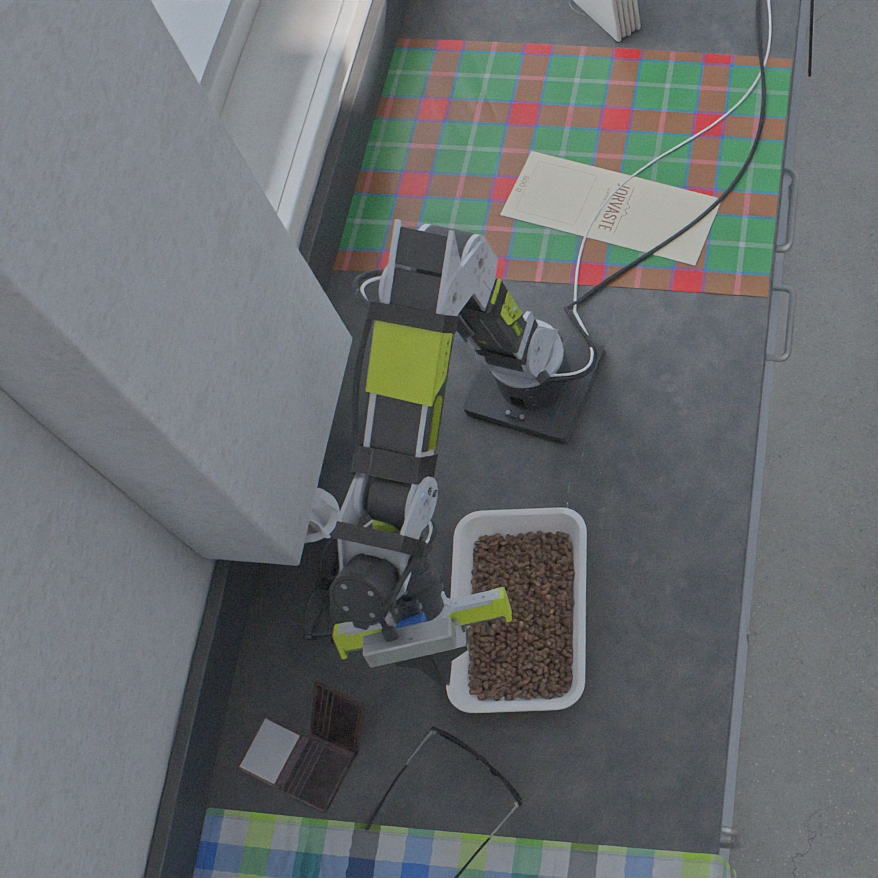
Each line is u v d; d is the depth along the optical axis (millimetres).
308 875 1393
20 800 1078
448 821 1423
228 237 1173
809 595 2487
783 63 1845
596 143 1780
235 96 1604
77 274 925
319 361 1427
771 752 2369
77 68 892
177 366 1097
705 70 1835
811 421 2628
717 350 1661
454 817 1425
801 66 2776
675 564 1549
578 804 1436
